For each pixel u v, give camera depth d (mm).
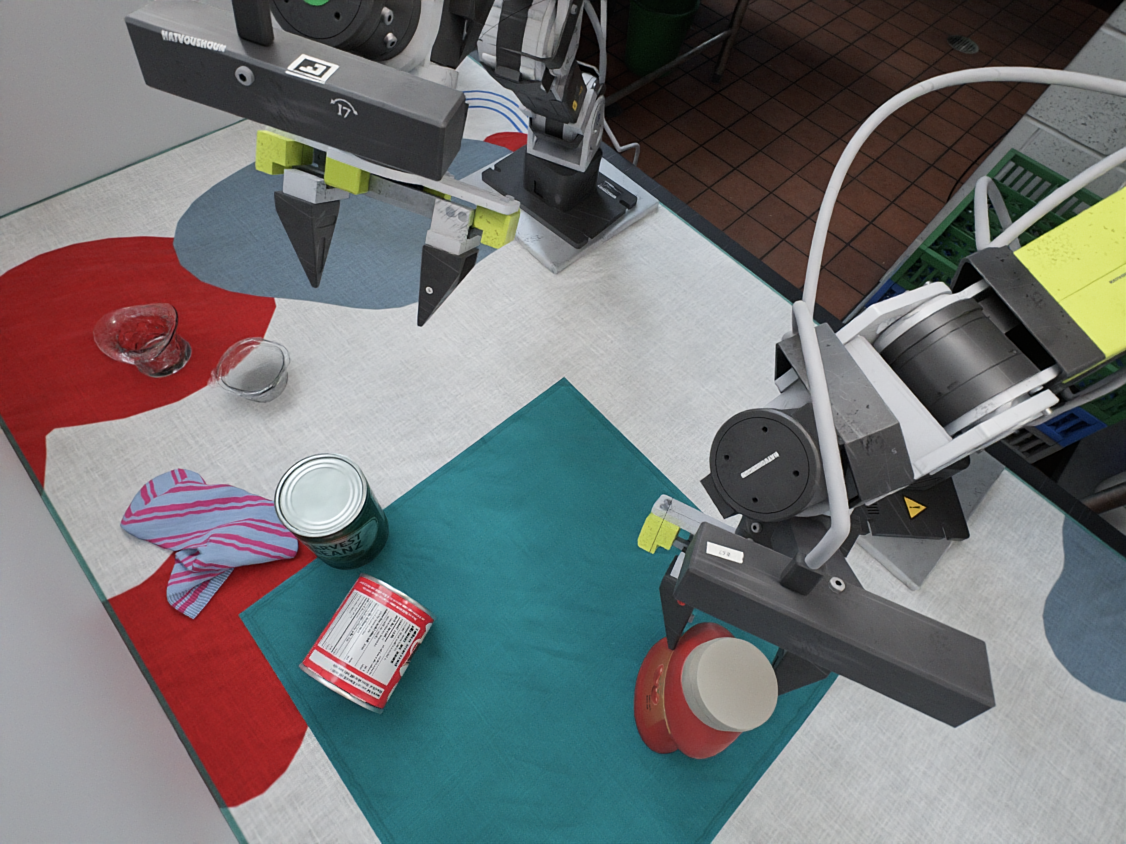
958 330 283
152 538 530
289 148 352
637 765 481
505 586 542
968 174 2196
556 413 635
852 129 2269
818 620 233
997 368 274
